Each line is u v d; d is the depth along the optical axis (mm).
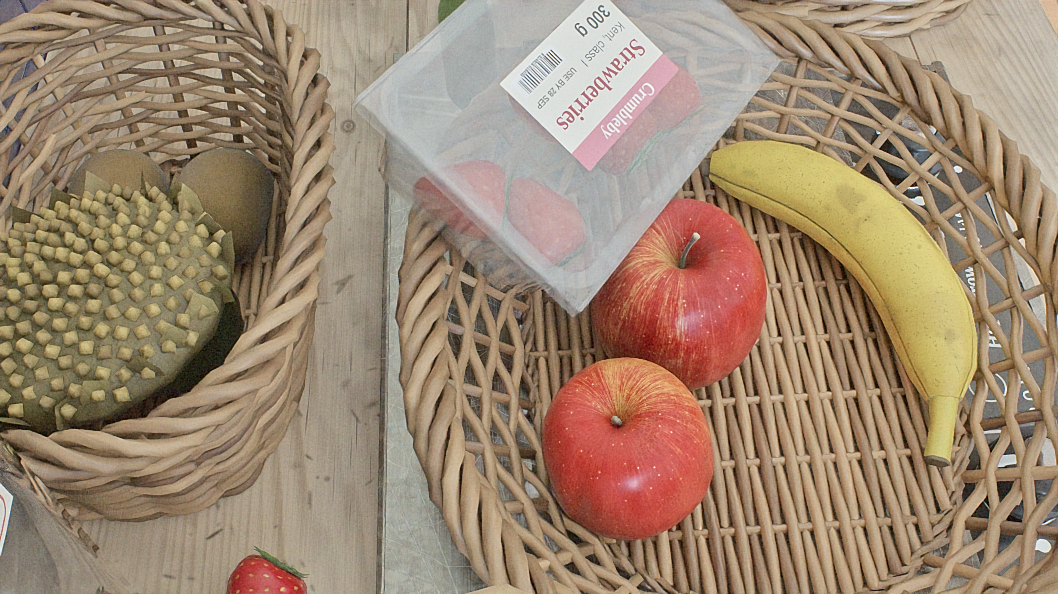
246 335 425
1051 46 674
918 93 524
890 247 472
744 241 440
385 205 602
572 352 488
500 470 432
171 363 423
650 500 392
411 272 460
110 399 415
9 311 428
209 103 594
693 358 435
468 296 515
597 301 452
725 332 430
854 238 482
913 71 527
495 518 395
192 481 455
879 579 427
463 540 399
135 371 418
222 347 498
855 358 486
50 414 414
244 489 503
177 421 404
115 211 469
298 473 511
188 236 456
